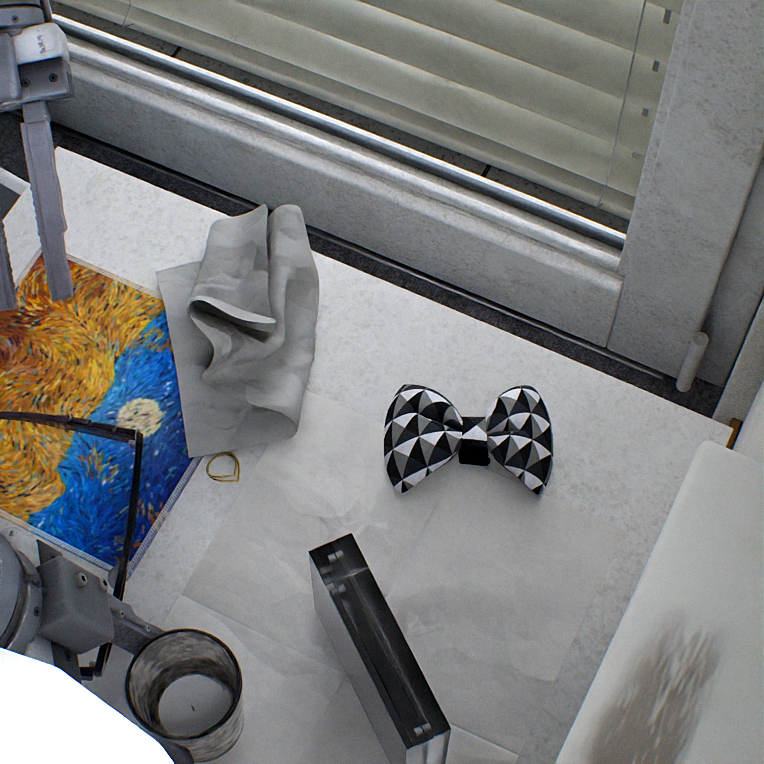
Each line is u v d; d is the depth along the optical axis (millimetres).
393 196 1490
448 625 834
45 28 778
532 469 860
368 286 940
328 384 907
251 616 837
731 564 595
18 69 779
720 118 1162
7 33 771
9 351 916
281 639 830
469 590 844
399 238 1541
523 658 824
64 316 927
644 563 850
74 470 877
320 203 1556
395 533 860
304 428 893
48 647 645
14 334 922
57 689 74
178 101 1551
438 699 813
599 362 1541
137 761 72
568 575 847
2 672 71
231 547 857
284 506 869
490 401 901
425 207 1483
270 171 1549
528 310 1539
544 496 871
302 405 900
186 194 1646
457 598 841
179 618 836
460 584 845
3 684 69
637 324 1465
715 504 607
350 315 930
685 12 1111
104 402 899
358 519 865
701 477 613
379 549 856
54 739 66
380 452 885
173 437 887
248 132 1530
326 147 1505
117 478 875
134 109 1571
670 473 877
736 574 593
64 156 991
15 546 662
